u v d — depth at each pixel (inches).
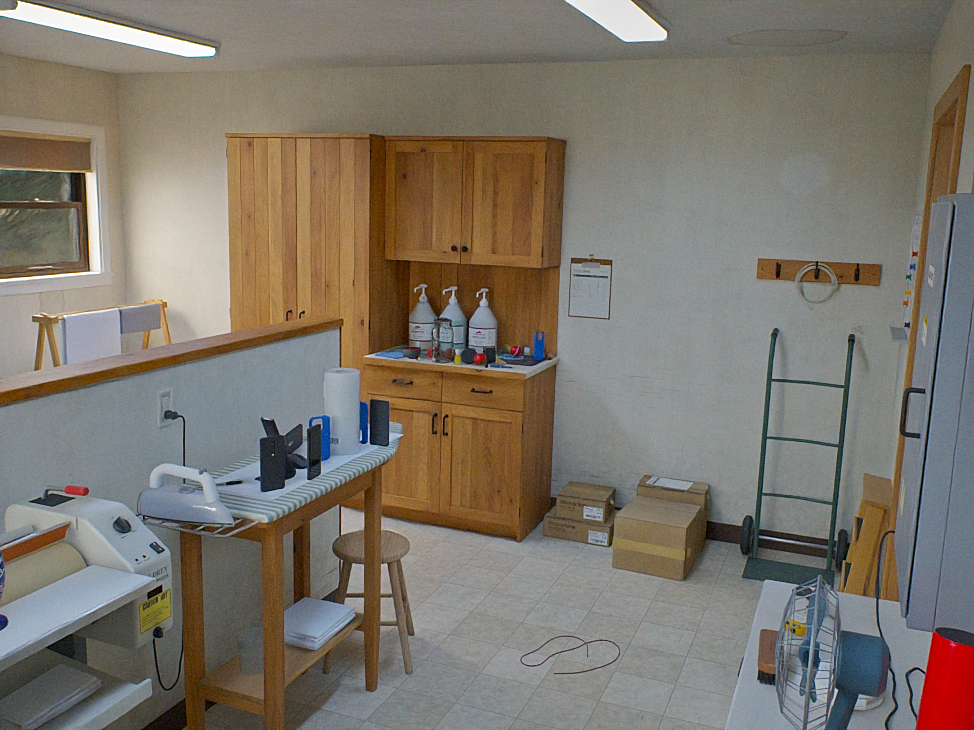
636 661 140.51
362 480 121.45
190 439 115.94
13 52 198.35
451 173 188.26
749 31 149.06
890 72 166.51
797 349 179.88
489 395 183.64
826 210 174.06
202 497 97.74
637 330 191.23
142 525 87.04
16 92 204.53
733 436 187.14
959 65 104.39
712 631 151.05
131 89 230.11
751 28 146.45
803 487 183.48
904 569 57.04
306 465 115.77
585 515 187.28
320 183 192.47
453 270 204.17
